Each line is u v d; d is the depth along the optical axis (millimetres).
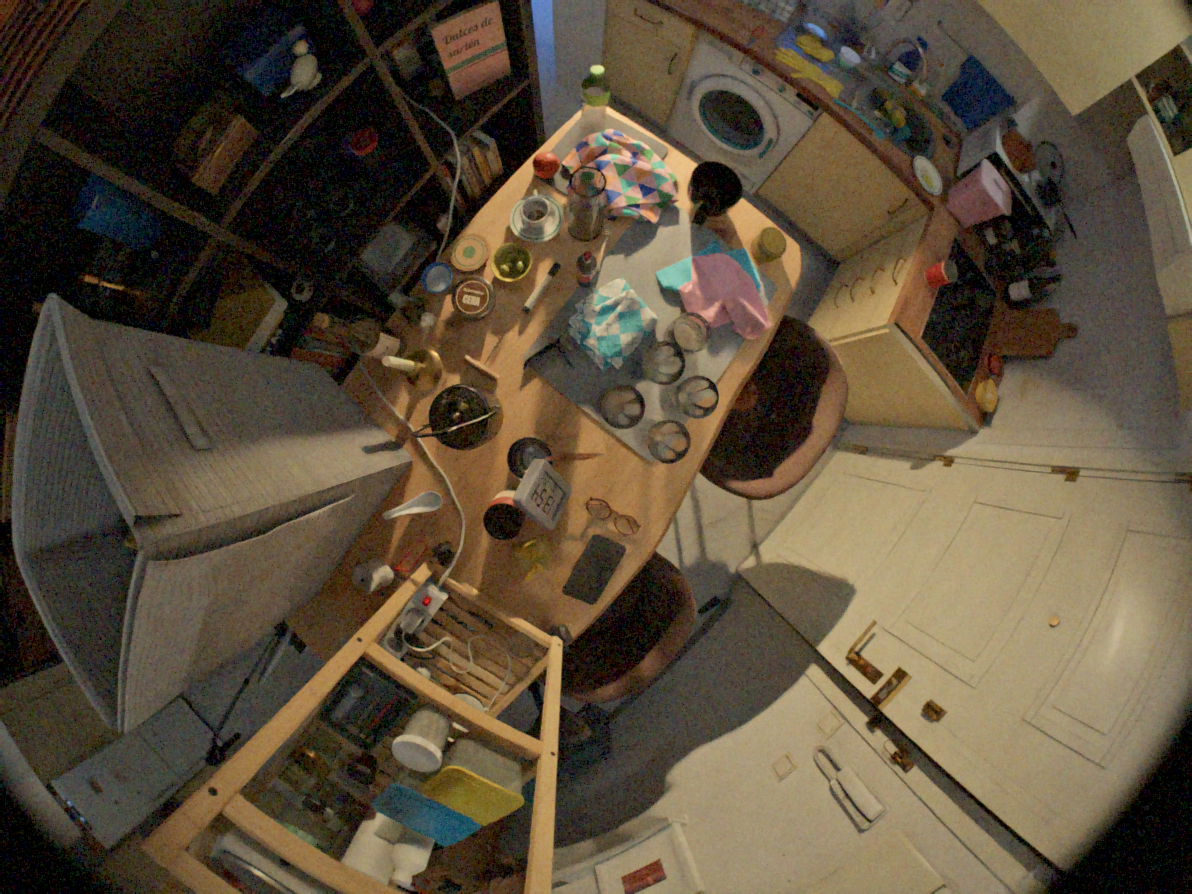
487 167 1088
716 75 1444
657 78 1622
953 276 943
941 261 1058
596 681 878
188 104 448
